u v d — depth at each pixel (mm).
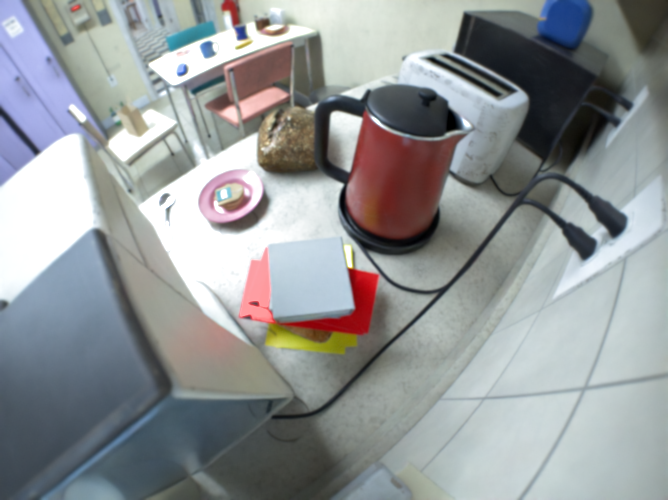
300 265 317
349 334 373
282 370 354
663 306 71
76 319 67
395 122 278
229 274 428
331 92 1554
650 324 73
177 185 532
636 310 88
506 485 82
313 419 320
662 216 101
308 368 356
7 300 78
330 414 323
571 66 382
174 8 3278
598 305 126
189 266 435
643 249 109
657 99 191
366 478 145
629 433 51
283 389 258
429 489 131
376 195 365
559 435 81
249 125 2092
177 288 167
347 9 1234
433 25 972
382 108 289
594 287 146
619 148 262
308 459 291
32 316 66
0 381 52
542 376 133
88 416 52
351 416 321
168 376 68
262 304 363
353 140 590
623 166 215
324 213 487
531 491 68
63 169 122
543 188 530
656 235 102
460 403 215
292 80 1387
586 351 108
